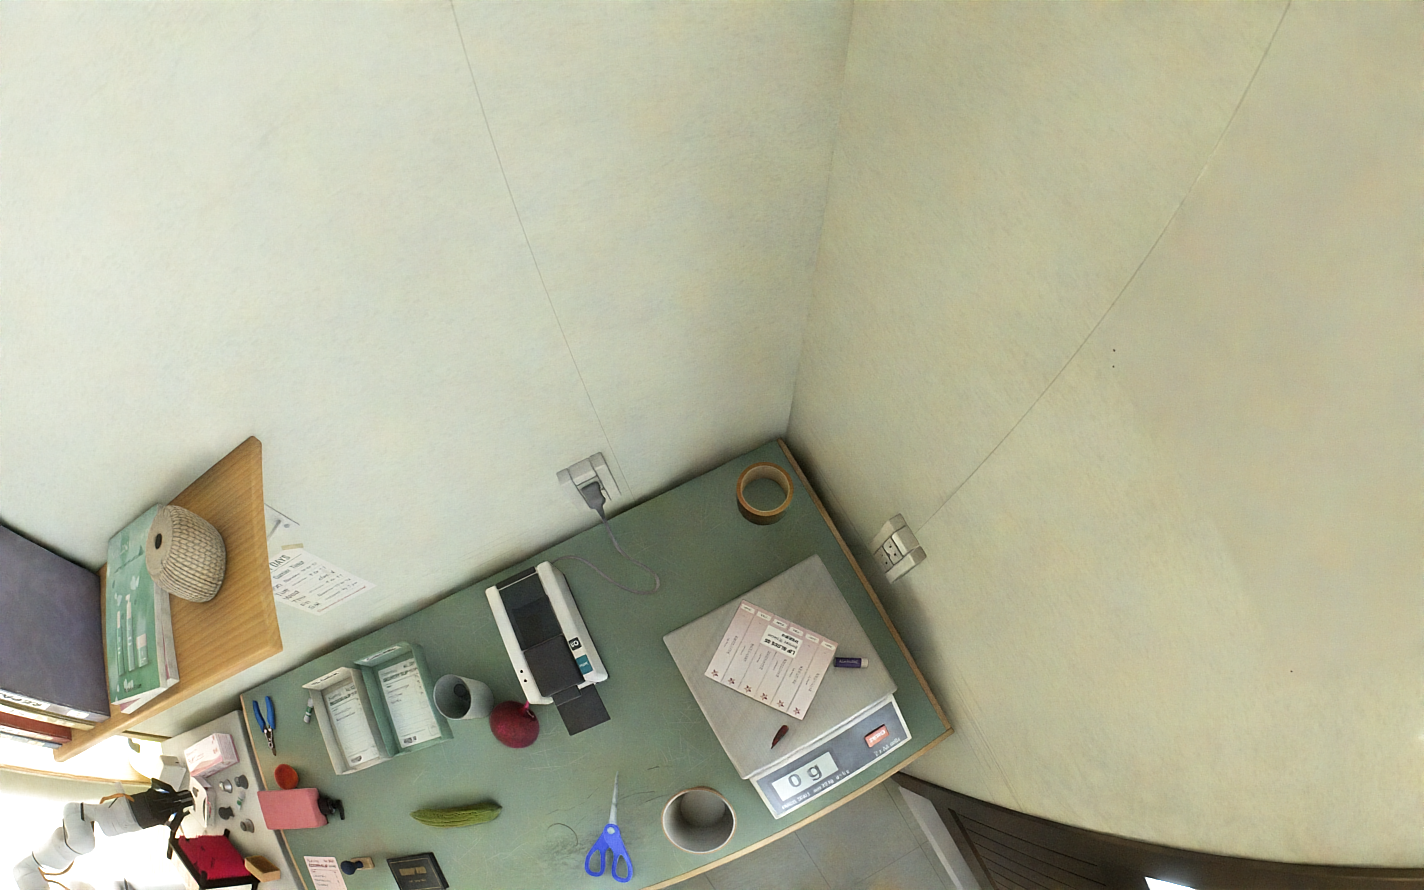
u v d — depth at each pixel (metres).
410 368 0.442
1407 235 0.066
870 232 0.496
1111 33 0.170
